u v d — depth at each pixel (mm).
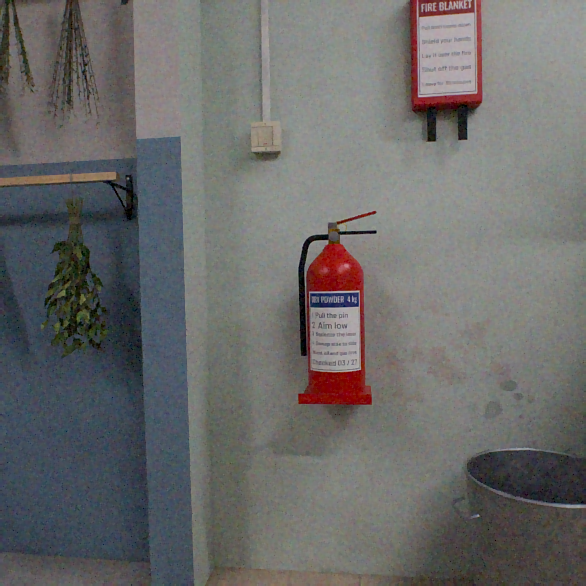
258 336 1450
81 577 1437
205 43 1444
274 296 1441
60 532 1551
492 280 1363
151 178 1290
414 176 1381
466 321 1375
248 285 1449
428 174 1376
